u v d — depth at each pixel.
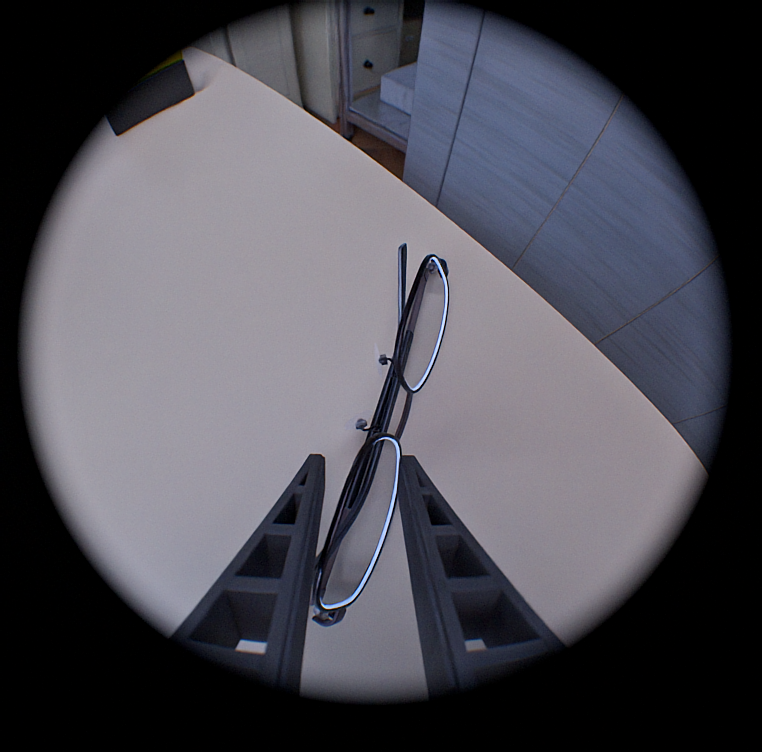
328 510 0.105
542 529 0.104
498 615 0.053
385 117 1.126
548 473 0.112
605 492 0.109
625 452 0.115
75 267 0.141
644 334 0.197
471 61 0.168
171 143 0.179
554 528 0.104
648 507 0.107
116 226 0.152
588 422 0.120
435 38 0.171
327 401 0.120
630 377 0.228
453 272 0.145
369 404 0.120
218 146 0.177
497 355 0.130
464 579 0.055
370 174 0.169
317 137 0.181
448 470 0.112
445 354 0.129
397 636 0.090
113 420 0.113
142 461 0.108
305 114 0.191
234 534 0.101
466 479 0.111
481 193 0.234
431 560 0.059
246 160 0.172
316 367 0.125
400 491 0.093
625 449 0.116
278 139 0.180
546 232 0.212
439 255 0.149
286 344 0.128
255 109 0.194
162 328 0.129
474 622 0.055
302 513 0.071
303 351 0.127
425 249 0.150
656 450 0.115
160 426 0.114
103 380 0.119
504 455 0.114
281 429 0.115
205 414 0.116
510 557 0.101
